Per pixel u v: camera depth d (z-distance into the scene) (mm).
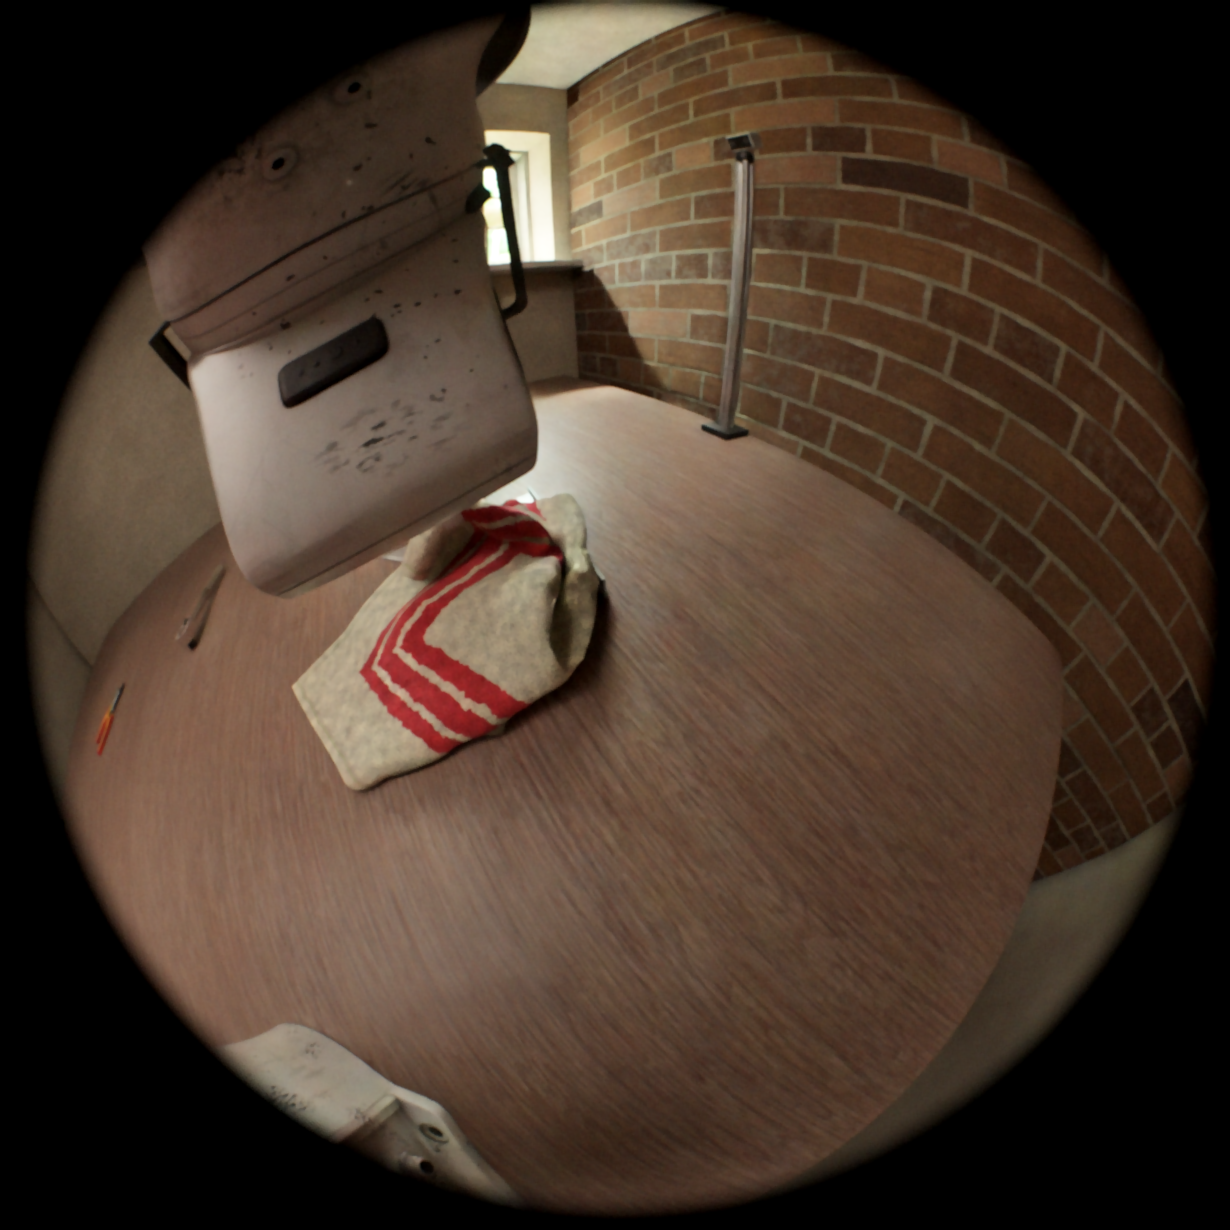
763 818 158
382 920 111
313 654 231
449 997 89
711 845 151
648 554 306
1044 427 198
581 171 503
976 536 378
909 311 291
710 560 300
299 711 193
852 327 387
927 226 163
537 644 185
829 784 166
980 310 192
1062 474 199
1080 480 172
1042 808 108
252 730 175
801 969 98
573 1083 60
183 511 448
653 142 330
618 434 517
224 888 81
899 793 154
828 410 517
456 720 178
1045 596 284
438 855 143
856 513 365
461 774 176
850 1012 72
